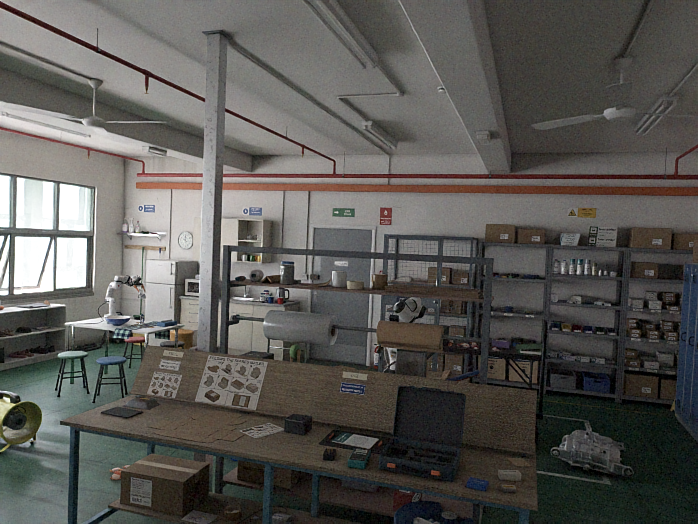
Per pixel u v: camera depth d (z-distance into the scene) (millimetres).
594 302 6980
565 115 5418
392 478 2472
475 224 7825
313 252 3454
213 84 3642
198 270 9250
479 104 4080
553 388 7133
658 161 7095
